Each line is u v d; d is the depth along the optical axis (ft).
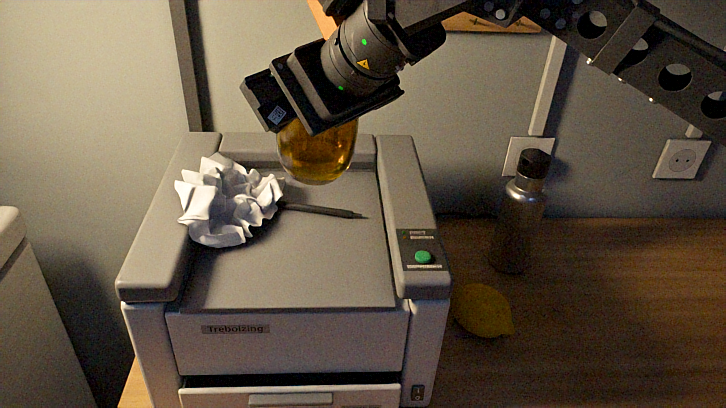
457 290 2.915
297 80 1.411
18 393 2.831
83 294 3.701
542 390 2.410
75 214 3.303
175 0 2.542
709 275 3.114
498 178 3.327
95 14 2.615
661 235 3.413
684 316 2.832
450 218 3.459
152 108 2.921
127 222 3.362
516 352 2.581
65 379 3.349
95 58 2.742
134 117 2.946
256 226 2.246
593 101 3.051
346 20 1.276
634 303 2.895
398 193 2.289
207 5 2.620
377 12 1.105
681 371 2.533
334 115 1.382
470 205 3.439
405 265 1.908
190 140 2.585
